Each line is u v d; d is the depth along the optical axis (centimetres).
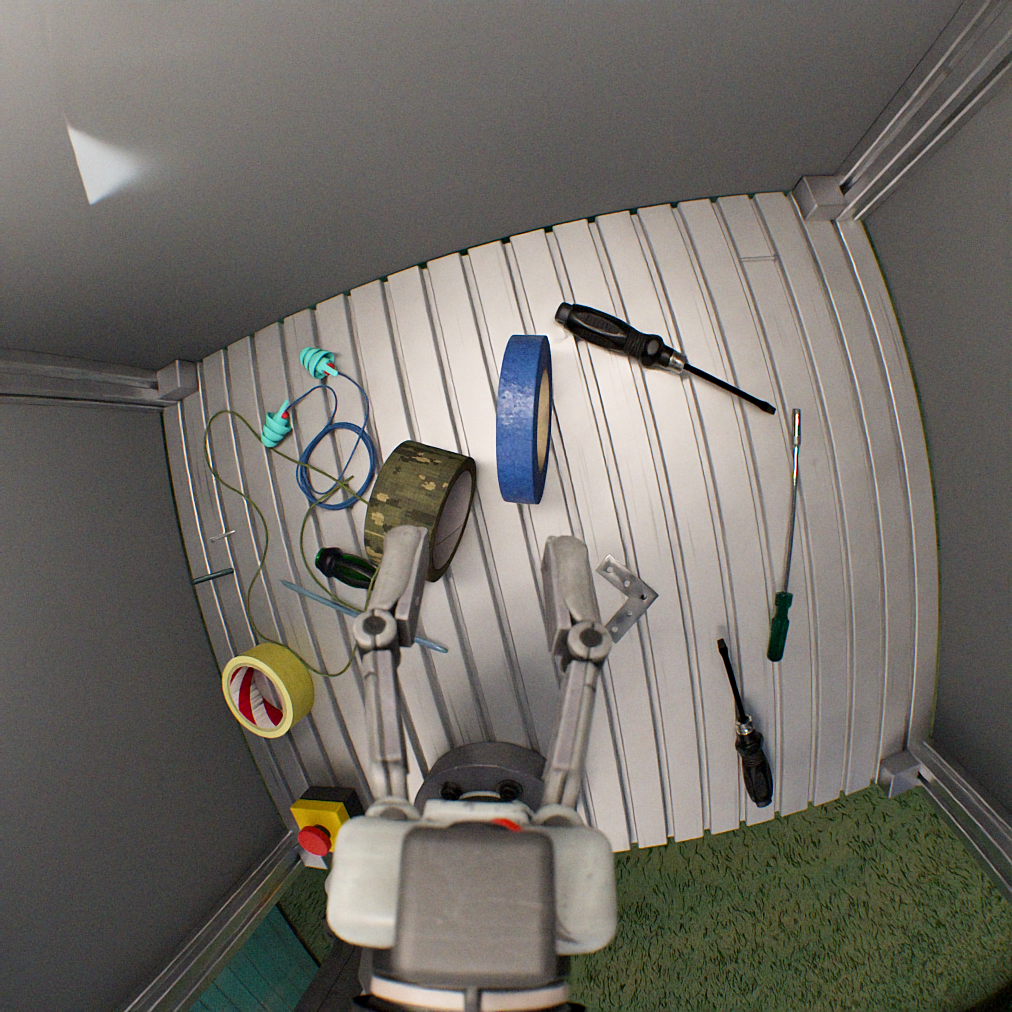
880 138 23.6
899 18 11.2
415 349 45.4
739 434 40.8
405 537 14.9
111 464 43.4
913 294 32.5
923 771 34.9
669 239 40.1
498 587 47.3
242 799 50.0
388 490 36.1
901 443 37.6
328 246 36.3
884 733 39.8
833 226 37.3
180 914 32.7
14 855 18.7
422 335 45.1
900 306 35.3
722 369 40.5
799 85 20.7
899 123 20.9
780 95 22.3
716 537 43.2
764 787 40.2
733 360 40.2
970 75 11.0
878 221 33.2
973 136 15.8
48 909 18.9
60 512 35.6
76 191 16.9
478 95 22.2
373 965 6.2
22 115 9.4
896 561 38.6
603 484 43.5
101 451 42.1
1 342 25.6
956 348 28.7
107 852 28.6
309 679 50.6
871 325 37.4
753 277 39.0
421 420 45.9
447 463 37.4
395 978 5.8
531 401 31.2
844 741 41.0
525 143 28.2
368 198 31.0
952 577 35.4
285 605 50.6
